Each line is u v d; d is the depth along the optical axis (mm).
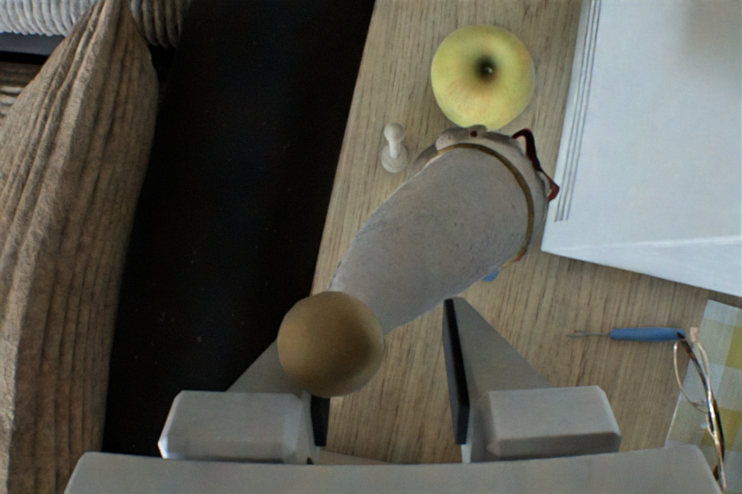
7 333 381
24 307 382
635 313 453
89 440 448
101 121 397
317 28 492
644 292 453
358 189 461
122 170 429
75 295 417
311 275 643
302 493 61
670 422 451
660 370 452
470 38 392
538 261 456
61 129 383
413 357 459
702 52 214
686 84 228
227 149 477
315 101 508
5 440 380
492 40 393
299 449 78
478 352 100
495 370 94
